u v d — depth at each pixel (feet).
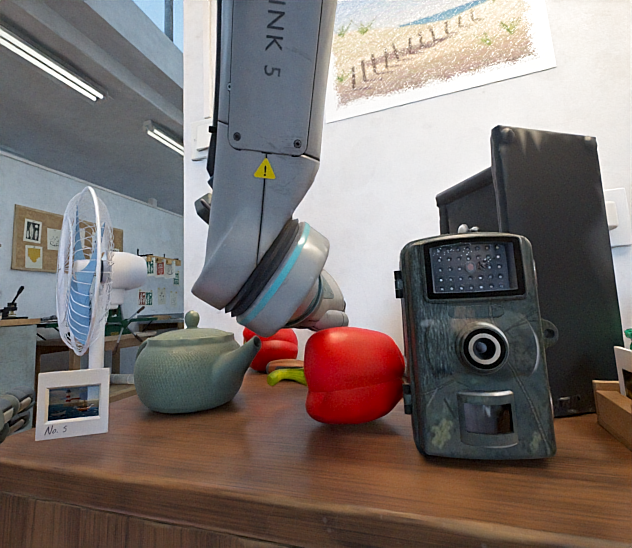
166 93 9.201
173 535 0.639
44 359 9.740
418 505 0.517
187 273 2.400
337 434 0.817
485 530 0.462
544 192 0.934
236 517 0.575
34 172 9.892
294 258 0.636
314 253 0.661
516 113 1.823
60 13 6.644
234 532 0.575
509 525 0.462
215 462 0.697
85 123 10.455
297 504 0.546
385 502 0.529
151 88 8.908
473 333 0.628
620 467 0.602
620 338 0.932
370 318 1.963
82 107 9.651
